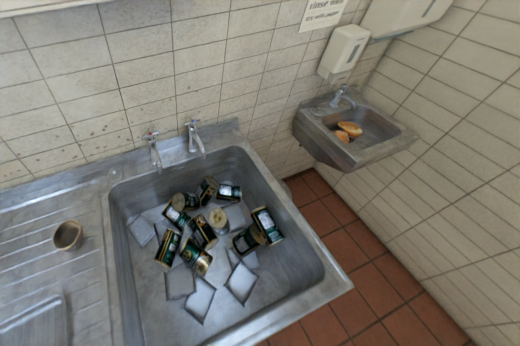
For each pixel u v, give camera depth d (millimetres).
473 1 874
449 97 1005
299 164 1771
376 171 1401
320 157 1212
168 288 862
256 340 582
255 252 976
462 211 1058
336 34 935
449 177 1073
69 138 826
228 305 853
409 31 1014
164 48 733
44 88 677
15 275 714
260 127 1234
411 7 827
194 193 1096
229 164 1140
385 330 1184
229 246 997
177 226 1007
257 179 975
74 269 719
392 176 1318
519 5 781
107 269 712
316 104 1261
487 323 1071
